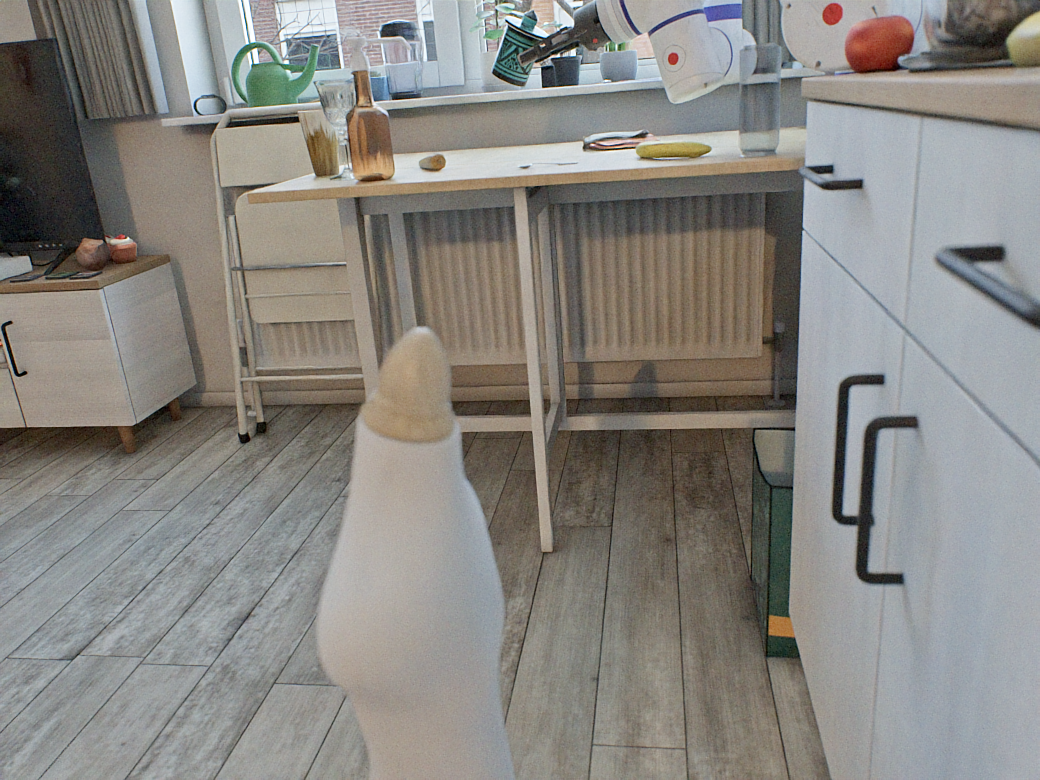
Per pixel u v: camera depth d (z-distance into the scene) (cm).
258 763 119.2
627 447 212.4
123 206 248.4
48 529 193.7
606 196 174.2
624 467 201.5
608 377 245.2
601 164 145.7
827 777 109.2
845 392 67.5
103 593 165.5
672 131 219.2
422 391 45.5
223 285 252.6
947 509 52.9
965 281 39.4
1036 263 39.7
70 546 185.0
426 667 44.2
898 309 62.6
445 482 47.1
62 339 219.3
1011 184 42.3
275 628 149.9
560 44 147.8
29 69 215.6
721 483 189.8
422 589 44.1
